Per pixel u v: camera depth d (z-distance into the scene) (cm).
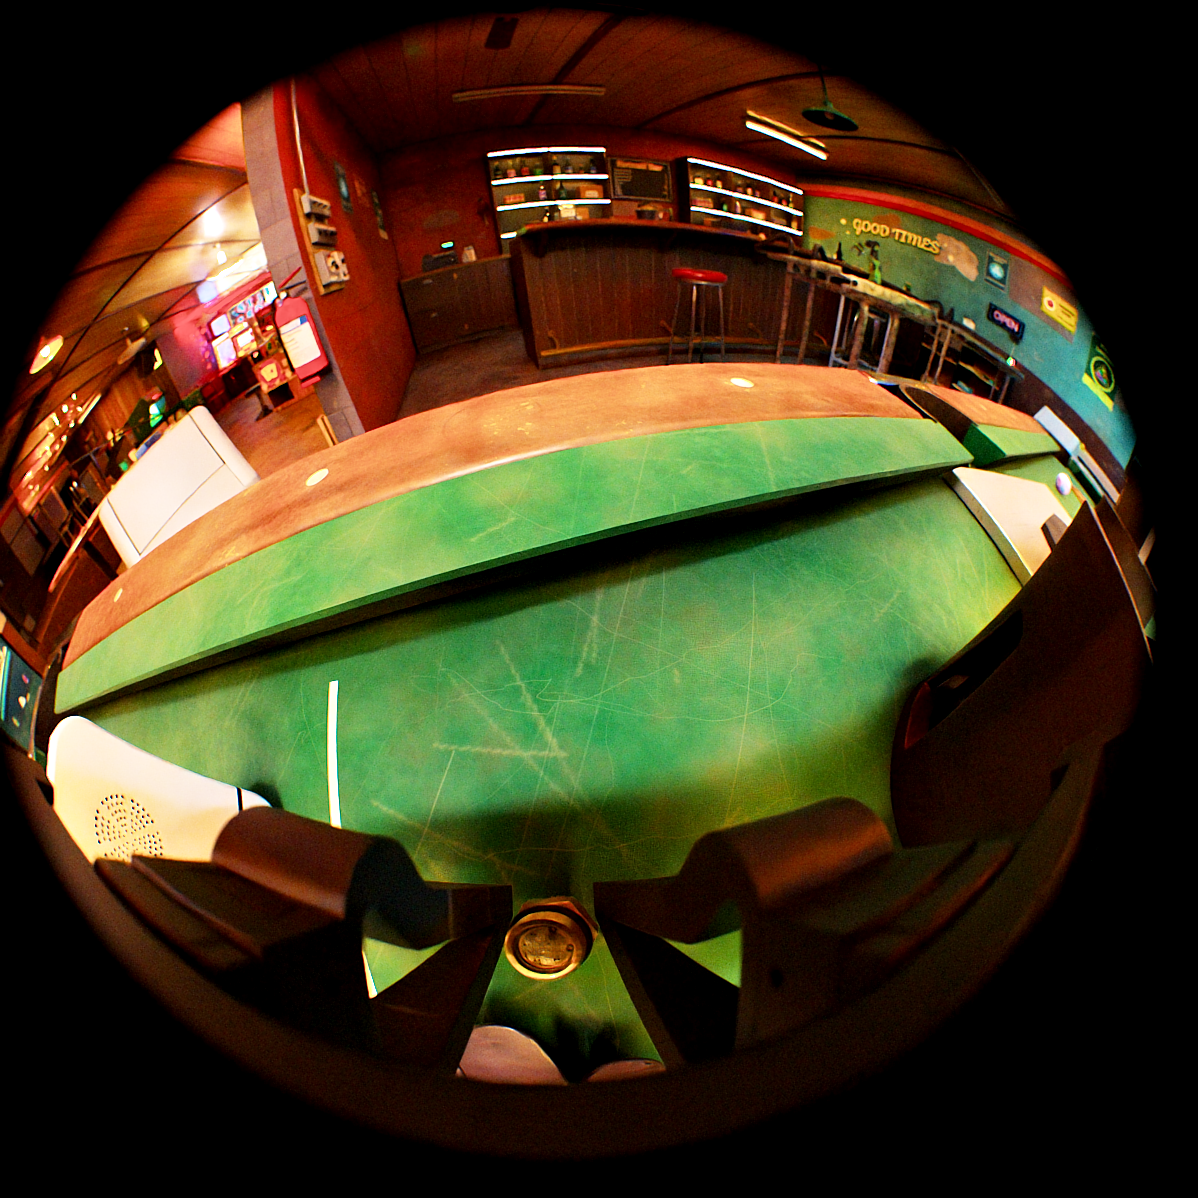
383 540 12.5
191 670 12.8
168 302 188.1
